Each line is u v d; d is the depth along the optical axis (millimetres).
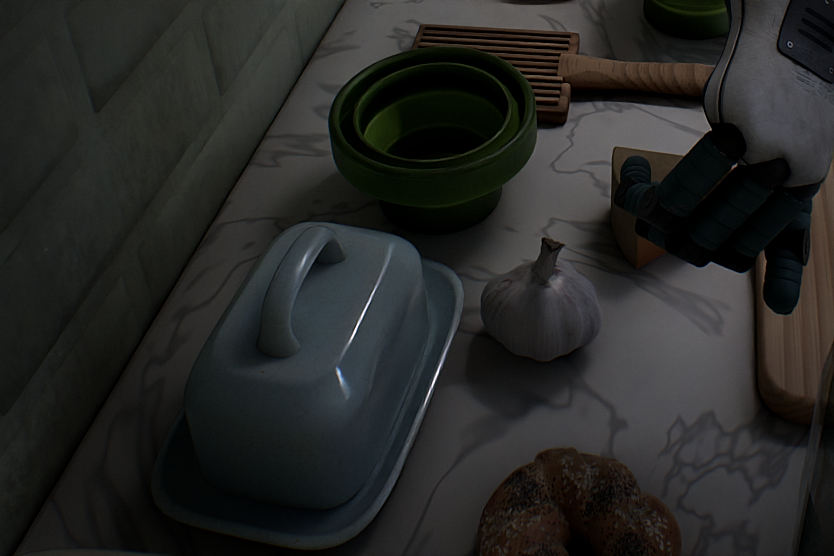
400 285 527
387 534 487
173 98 598
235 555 479
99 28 522
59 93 493
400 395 529
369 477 503
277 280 484
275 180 679
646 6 822
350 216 653
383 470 503
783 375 534
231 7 660
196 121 627
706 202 458
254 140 710
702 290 605
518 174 684
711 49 795
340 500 489
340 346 486
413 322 537
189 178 625
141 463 517
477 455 520
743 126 437
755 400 546
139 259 580
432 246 633
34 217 486
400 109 677
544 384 554
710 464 516
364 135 651
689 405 543
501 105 657
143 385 553
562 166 690
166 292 608
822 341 551
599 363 564
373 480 501
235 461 480
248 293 512
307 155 699
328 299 509
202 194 642
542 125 723
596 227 645
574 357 567
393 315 515
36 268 487
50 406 507
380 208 659
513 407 542
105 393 555
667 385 553
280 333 478
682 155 631
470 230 643
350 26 819
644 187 472
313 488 480
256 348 485
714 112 442
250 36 690
